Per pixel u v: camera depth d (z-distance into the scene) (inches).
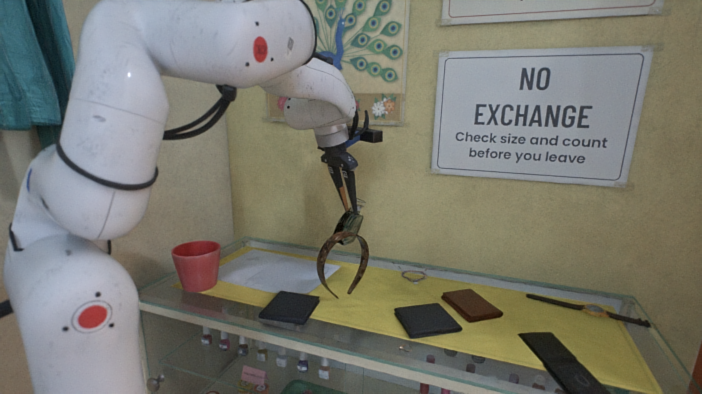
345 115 28.21
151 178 15.53
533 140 35.59
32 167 15.49
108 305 14.16
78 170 13.33
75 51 29.80
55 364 13.74
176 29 15.10
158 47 15.67
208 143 44.64
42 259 14.49
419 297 34.72
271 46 16.40
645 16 30.86
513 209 37.86
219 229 48.10
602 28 32.01
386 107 39.66
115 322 14.57
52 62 24.95
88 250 15.31
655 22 30.73
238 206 49.62
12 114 23.42
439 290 36.14
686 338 35.22
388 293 35.36
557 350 26.95
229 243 50.28
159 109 14.88
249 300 33.58
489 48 35.29
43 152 15.76
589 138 33.99
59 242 15.85
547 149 35.36
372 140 34.43
